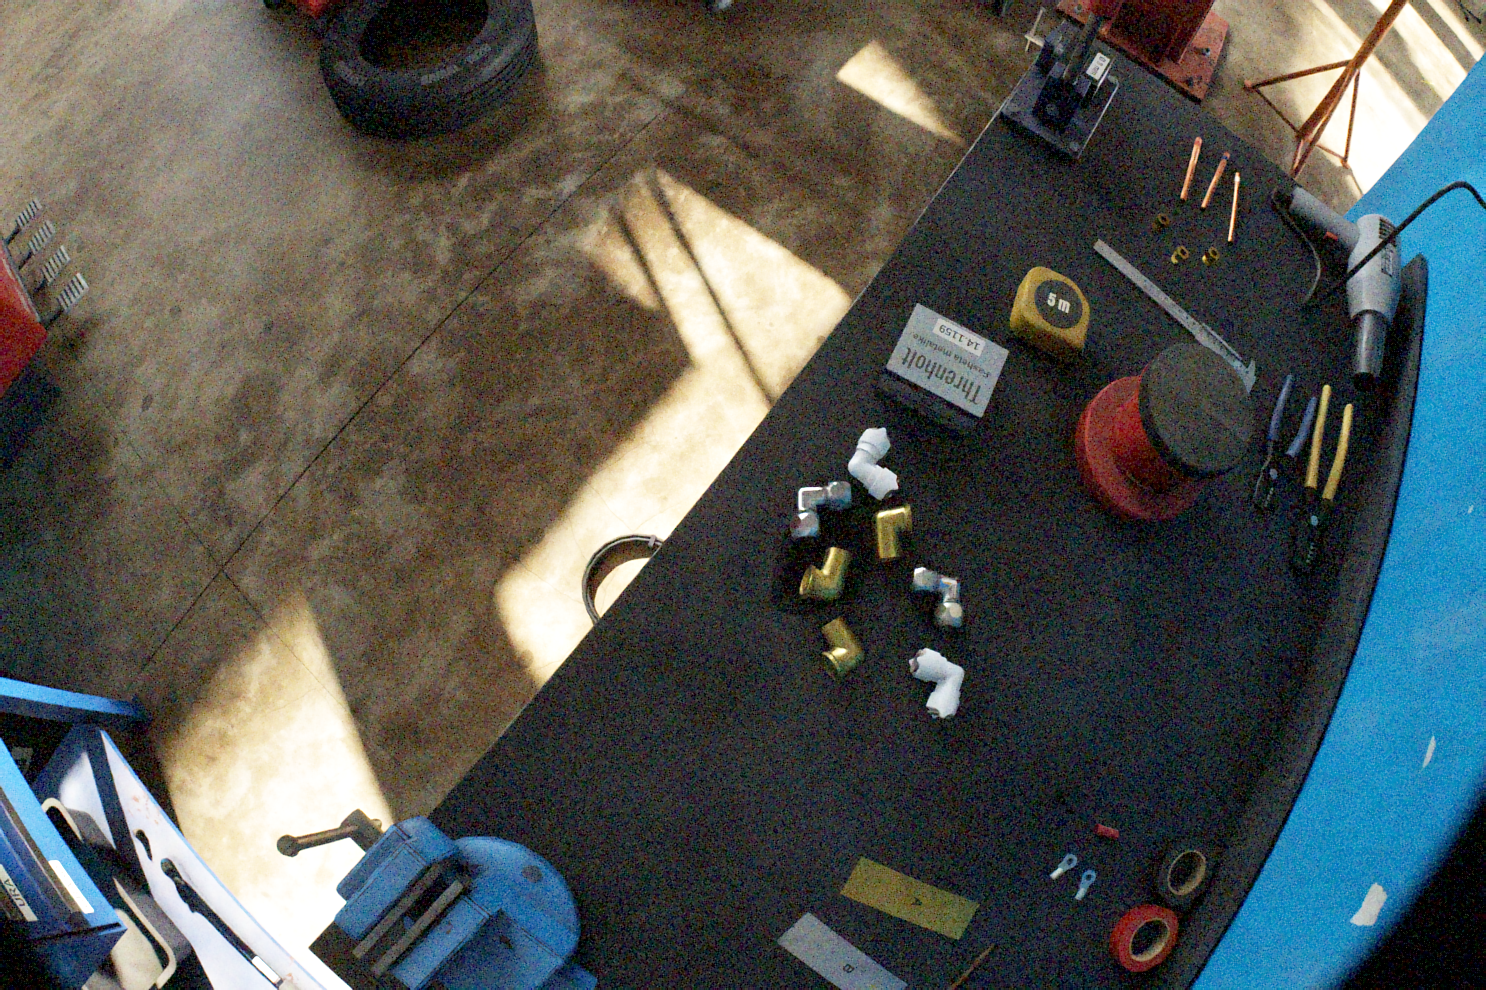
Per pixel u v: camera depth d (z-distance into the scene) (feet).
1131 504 2.002
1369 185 6.397
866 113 6.380
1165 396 1.813
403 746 4.243
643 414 5.219
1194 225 2.530
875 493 2.051
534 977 1.318
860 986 1.513
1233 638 1.892
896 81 6.560
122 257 5.760
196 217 5.926
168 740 4.099
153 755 4.036
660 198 5.963
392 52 6.715
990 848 1.679
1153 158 2.660
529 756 1.796
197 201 6.002
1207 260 2.432
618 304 5.568
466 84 5.846
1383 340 2.128
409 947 1.252
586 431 5.163
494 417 5.195
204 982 2.898
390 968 1.223
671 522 4.912
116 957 2.841
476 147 6.185
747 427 5.189
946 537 2.054
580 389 5.290
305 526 4.828
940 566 2.019
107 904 2.208
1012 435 2.180
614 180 6.034
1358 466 2.116
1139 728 1.799
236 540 4.758
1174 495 2.008
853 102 6.431
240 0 7.234
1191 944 1.395
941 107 6.442
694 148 6.178
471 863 1.603
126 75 6.815
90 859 3.132
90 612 4.434
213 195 6.025
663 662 1.911
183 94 6.609
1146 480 1.959
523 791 1.754
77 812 3.157
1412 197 2.719
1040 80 2.753
